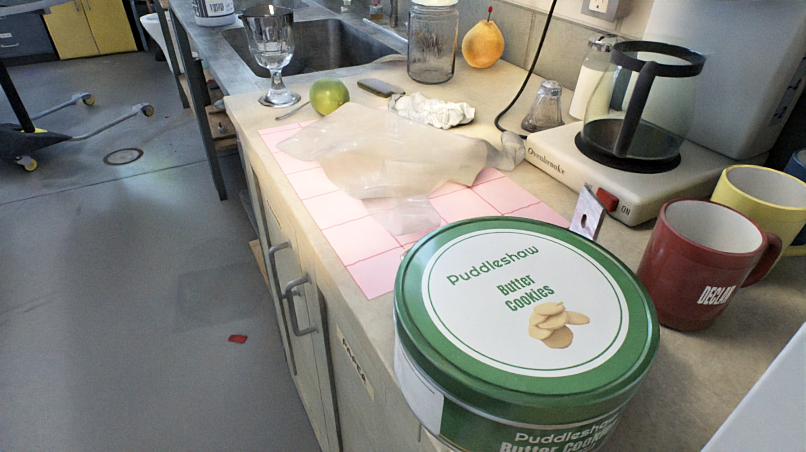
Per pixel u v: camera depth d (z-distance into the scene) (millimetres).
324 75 972
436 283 331
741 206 416
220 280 1713
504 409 261
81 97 2926
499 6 998
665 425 329
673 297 384
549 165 603
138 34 4402
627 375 271
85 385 1343
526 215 537
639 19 728
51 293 1638
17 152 2261
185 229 1958
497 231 382
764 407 203
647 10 712
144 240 1892
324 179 592
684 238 357
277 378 1380
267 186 724
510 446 284
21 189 2182
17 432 1222
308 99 811
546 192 580
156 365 1406
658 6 601
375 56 1238
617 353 284
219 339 1493
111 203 2102
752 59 522
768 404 201
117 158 2438
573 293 326
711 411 339
